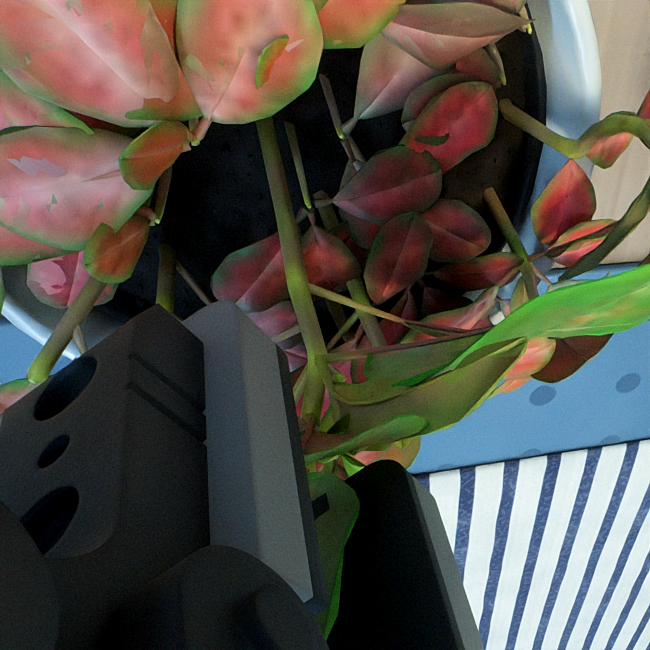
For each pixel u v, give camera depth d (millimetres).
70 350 154
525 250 169
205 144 143
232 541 52
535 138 164
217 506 55
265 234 163
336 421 101
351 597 83
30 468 55
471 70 129
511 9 121
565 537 481
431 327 124
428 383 82
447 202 143
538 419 385
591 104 152
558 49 152
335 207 163
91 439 53
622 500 470
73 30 87
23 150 97
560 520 462
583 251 172
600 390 384
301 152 152
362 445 82
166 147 100
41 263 127
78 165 100
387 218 136
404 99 127
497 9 111
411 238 134
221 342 68
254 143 147
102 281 110
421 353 106
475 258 160
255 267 133
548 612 559
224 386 64
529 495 430
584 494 449
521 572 496
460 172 168
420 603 78
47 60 87
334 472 109
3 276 142
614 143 159
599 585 554
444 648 74
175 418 59
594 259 131
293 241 124
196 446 59
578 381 373
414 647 75
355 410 94
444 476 391
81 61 89
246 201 155
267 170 132
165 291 152
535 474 417
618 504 472
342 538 84
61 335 113
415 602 78
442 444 374
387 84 124
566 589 540
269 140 135
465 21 112
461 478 396
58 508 53
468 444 381
